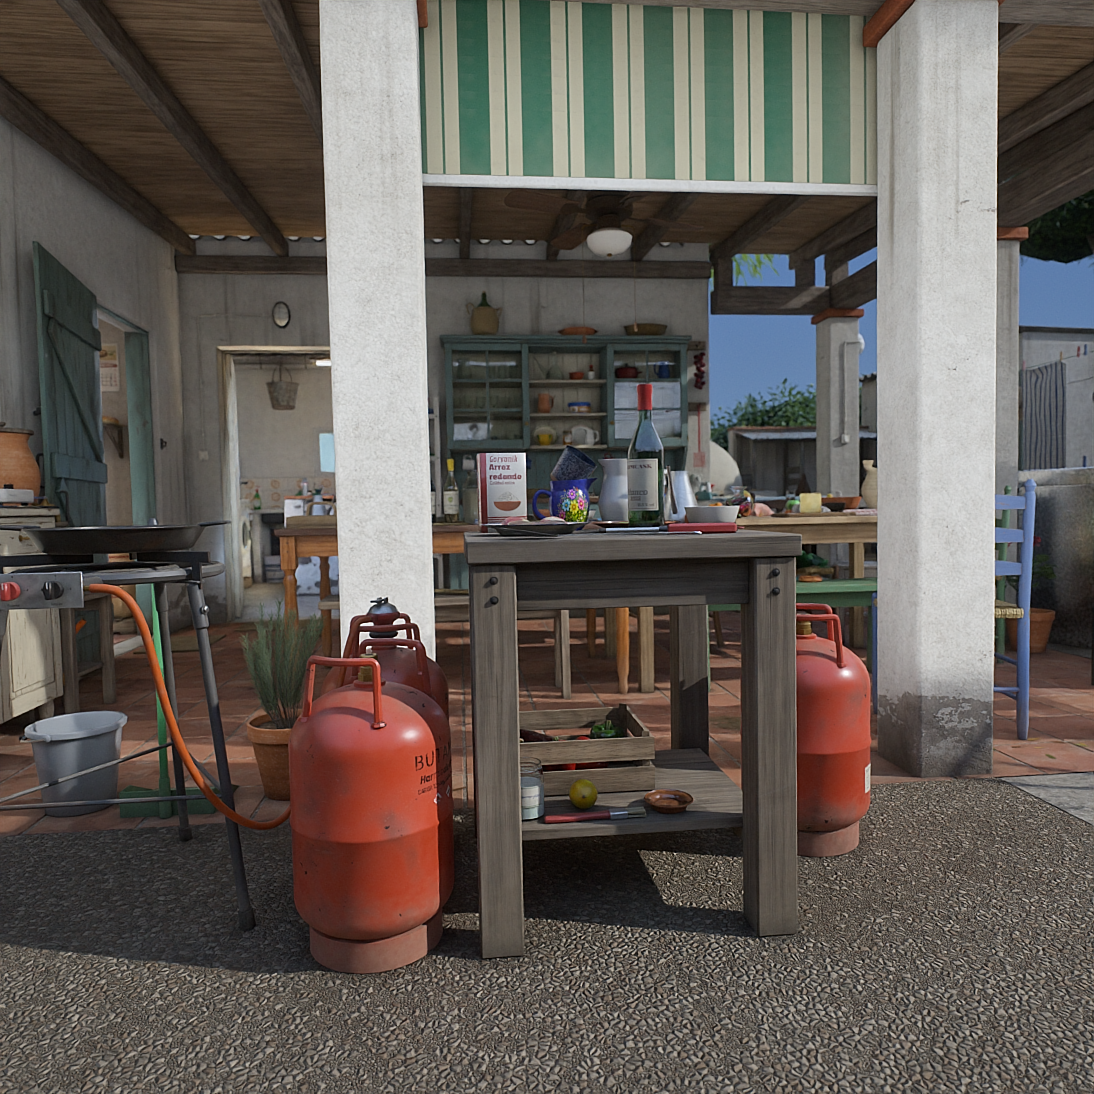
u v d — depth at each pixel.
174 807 2.186
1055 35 3.174
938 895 1.660
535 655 4.439
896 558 2.449
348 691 1.482
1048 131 4.044
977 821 2.036
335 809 1.382
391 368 2.144
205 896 1.720
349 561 2.156
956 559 2.343
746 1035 1.236
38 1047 1.241
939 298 2.300
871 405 10.513
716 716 3.090
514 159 2.433
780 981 1.373
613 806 1.653
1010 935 1.503
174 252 5.816
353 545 2.155
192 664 4.378
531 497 5.813
